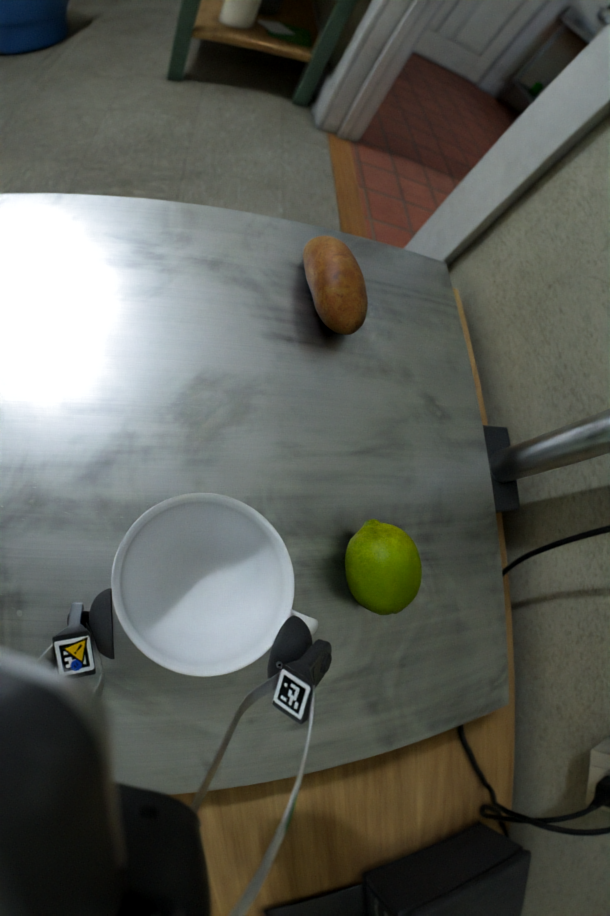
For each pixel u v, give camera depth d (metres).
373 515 0.326
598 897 0.218
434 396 0.384
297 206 1.069
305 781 0.312
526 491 0.470
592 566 0.371
